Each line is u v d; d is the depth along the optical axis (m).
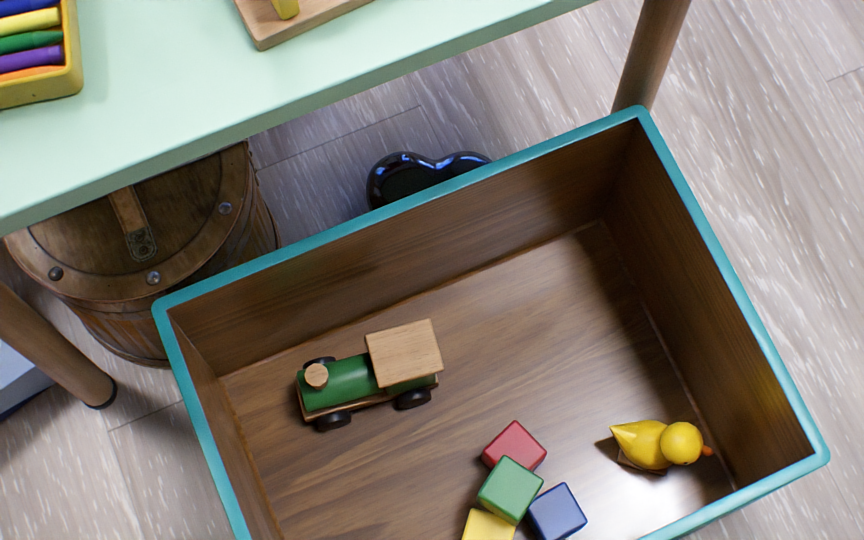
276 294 0.885
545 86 1.120
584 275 1.045
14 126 0.597
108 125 0.598
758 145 1.101
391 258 0.922
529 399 1.008
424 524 0.973
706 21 1.145
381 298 1.004
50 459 1.001
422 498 0.980
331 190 1.084
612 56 1.131
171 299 0.818
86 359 0.936
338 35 0.615
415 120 1.107
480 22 0.618
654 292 0.998
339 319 1.008
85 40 0.614
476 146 1.099
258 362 1.016
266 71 0.608
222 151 0.876
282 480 0.984
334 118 1.108
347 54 0.611
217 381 0.996
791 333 1.040
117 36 0.615
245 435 0.997
